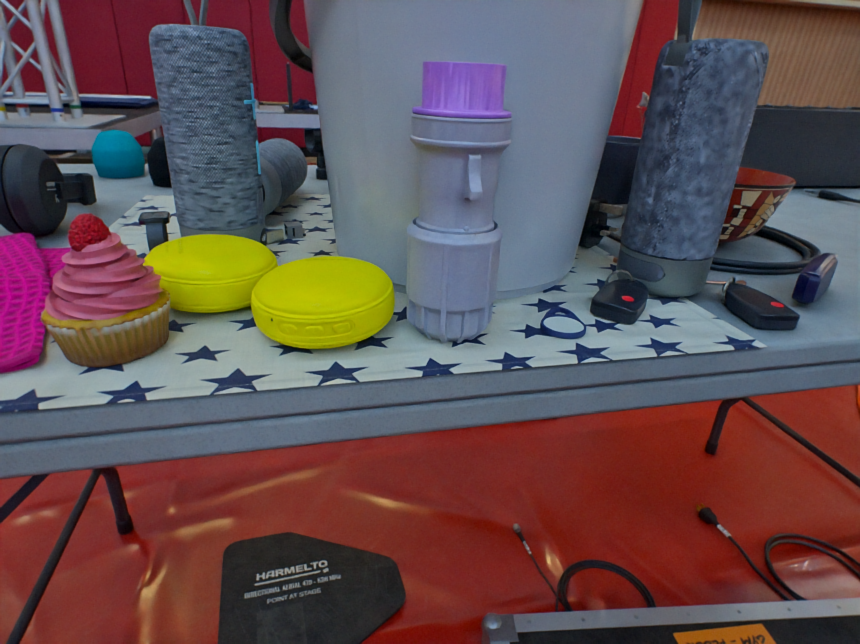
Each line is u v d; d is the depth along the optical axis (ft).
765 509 4.080
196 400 0.927
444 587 3.346
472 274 1.032
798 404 5.465
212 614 3.119
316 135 2.616
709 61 1.159
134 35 16.672
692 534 3.823
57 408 0.879
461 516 3.891
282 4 1.190
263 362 1.023
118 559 3.437
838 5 6.914
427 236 1.017
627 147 2.077
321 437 1.022
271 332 1.038
